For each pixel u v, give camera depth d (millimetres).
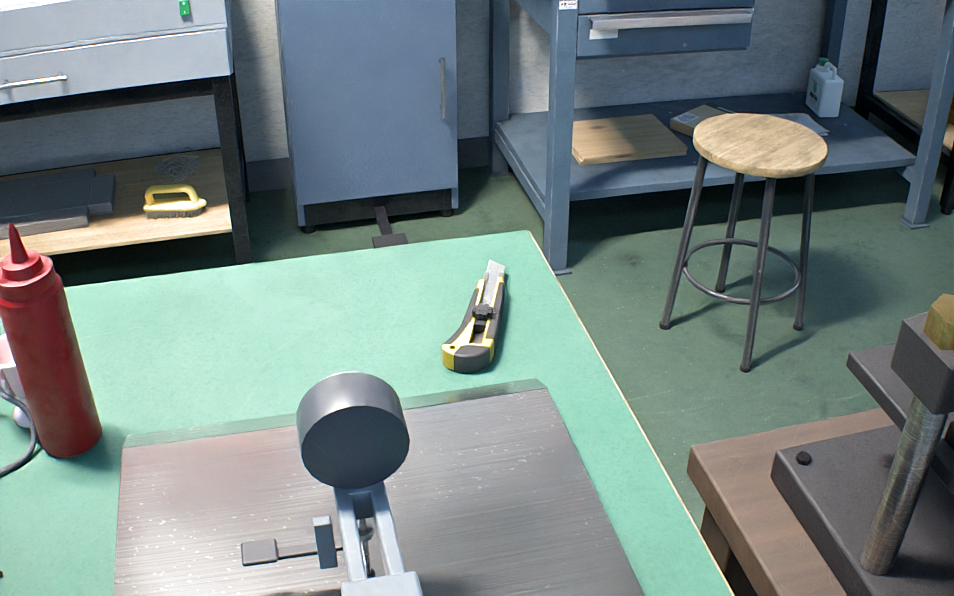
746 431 2046
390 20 2473
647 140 2799
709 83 3172
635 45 2296
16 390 783
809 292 2505
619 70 3073
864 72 3189
